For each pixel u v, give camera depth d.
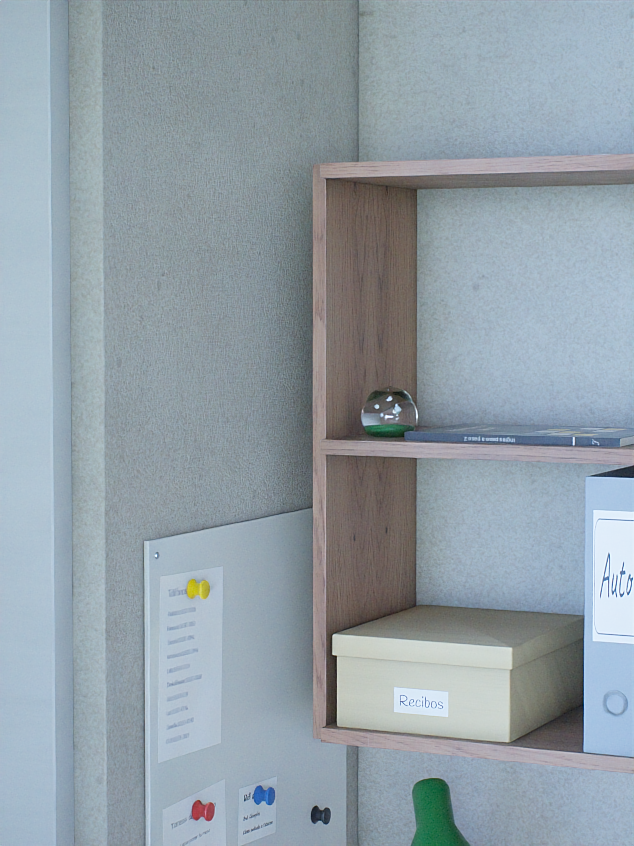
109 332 2.289
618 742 2.424
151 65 2.354
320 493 2.584
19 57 2.258
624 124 2.684
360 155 2.846
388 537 2.754
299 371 2.706
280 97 2.639
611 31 2.685
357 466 2.662
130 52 2.313
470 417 2.797
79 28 2.270
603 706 2.429
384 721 2.562
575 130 2.713
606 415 2.715
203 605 2.476
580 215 2.716
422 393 2.825
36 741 2.294
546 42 2.724
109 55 2.274
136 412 2.344
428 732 2.537
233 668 2.548
